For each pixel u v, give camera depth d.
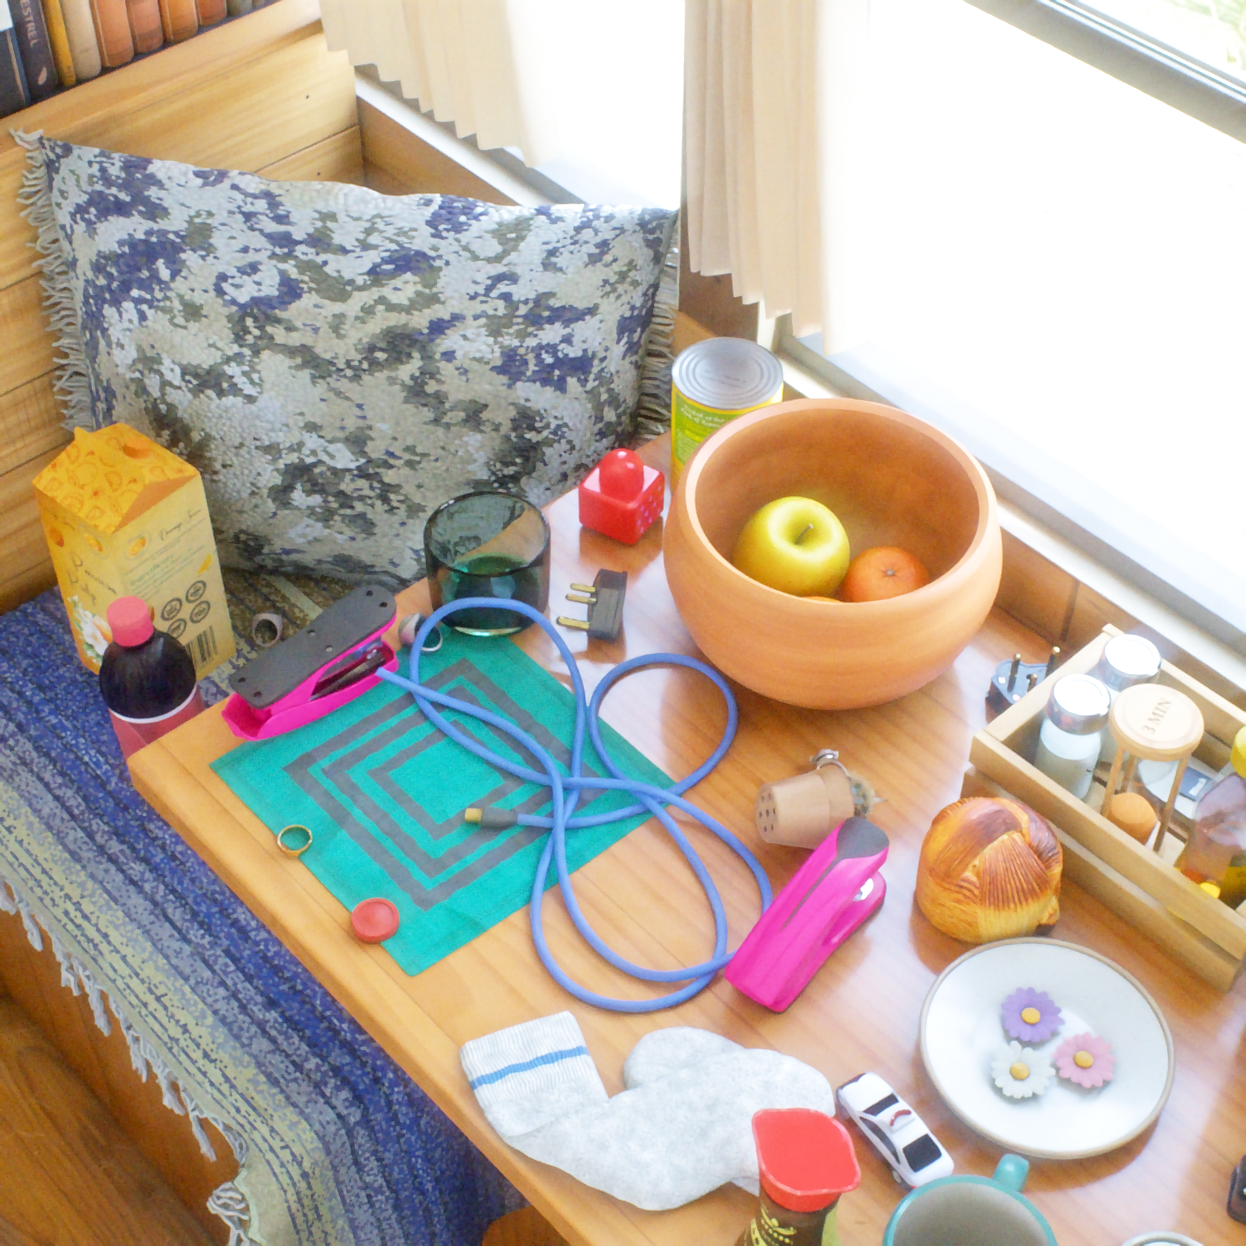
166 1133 1.778
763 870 1.233
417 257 1.493
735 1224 1.081
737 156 1.307
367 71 1.727
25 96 1.549
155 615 1.567
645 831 1.260
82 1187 1.905
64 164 1.518
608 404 1.551
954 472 1.323
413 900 1.223
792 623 1.222
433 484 1.611
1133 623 1.310
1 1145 1.934
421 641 1.342
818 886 1.162
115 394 1.610
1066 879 1.236
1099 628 1.337
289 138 1.690
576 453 1.581
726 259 1.407
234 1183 1.403
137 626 1.436
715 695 1.337
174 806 1.274
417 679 1.335
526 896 1.225
